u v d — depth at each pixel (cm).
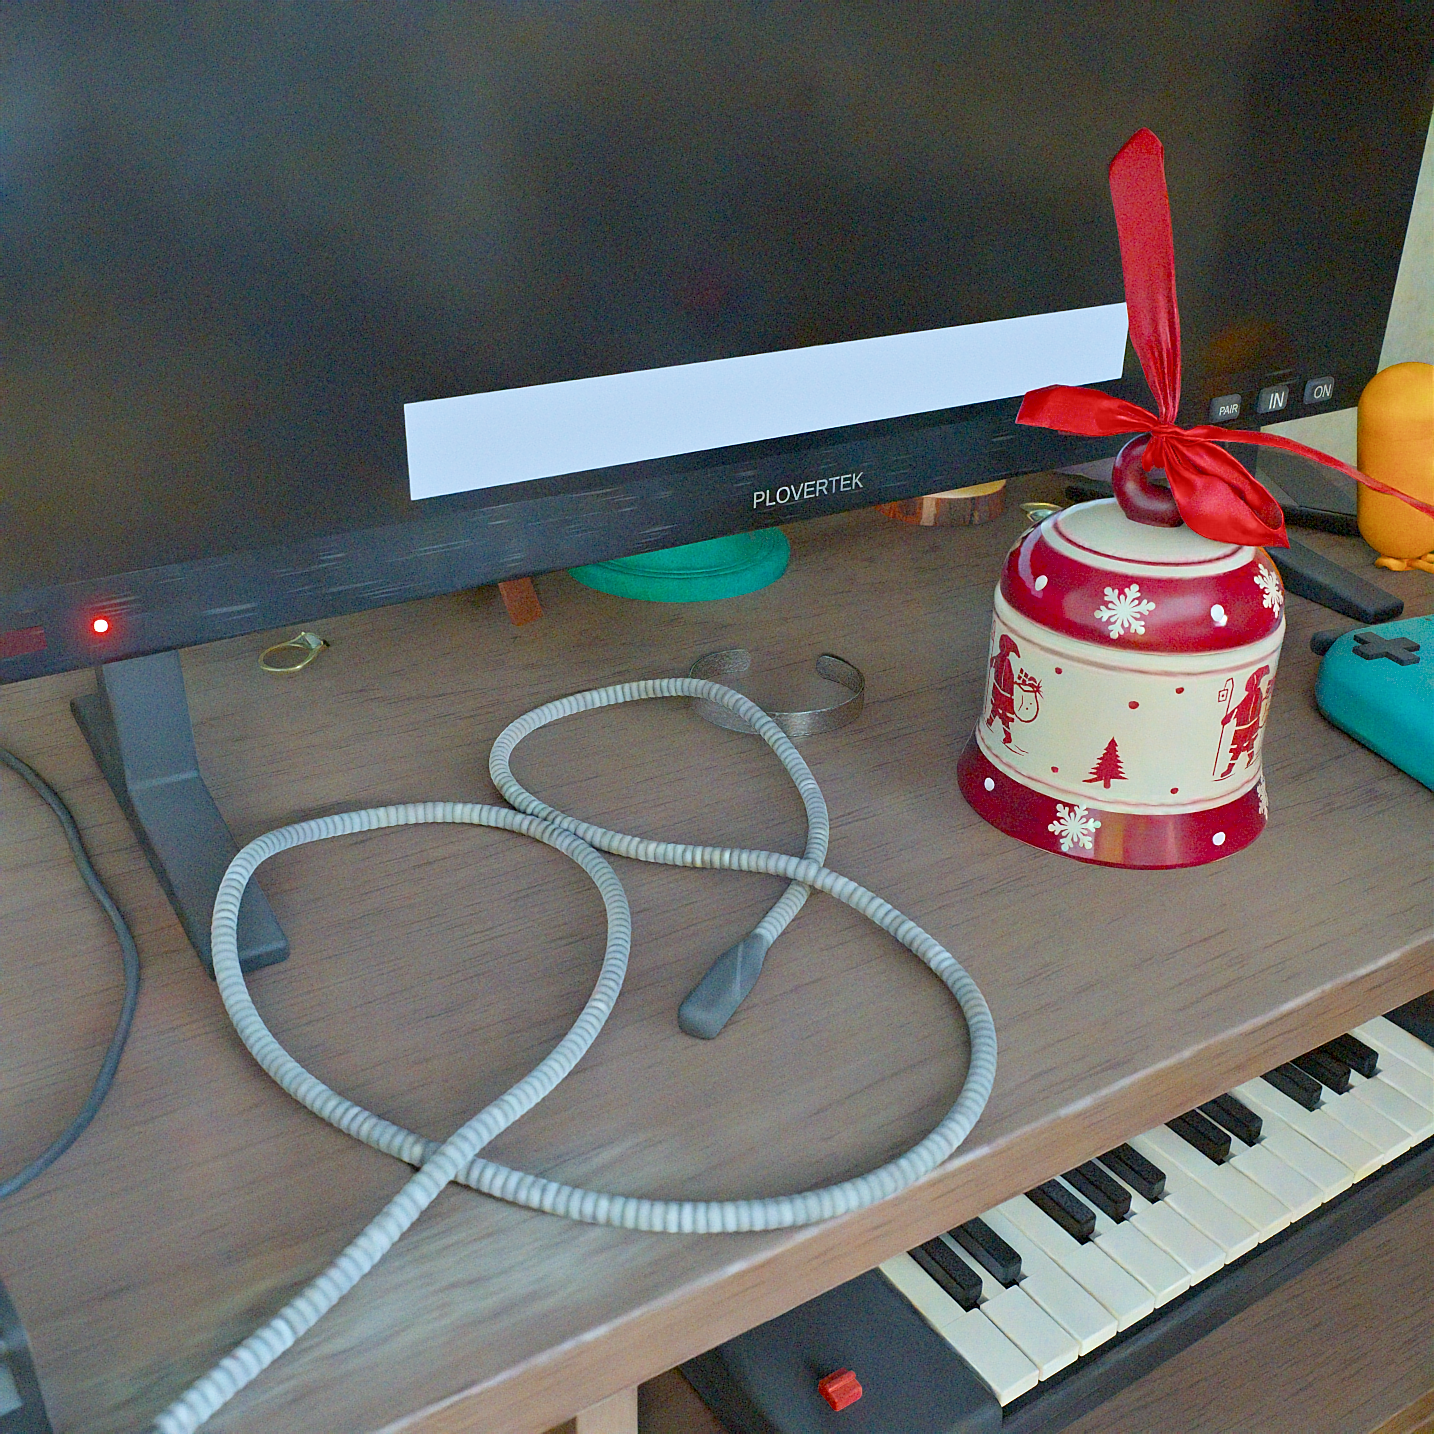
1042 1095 37.1
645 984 40.8
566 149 45.3
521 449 48.4
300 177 41.6
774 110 48.4
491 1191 33.6
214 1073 37.4
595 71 44.8
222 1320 30.8
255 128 40.5
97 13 37.6
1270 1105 67.2
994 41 51.8
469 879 45.2
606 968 40.3
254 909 42.0
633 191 47.0
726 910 43.9
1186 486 43.6
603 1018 38.7
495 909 43.8
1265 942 42.9
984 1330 56.1
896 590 65.3
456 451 47.2
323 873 45.3
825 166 50.2
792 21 47.5
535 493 49.3
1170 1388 58.5
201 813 45.3
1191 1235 60.4
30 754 51.5
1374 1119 66.5
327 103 41.2
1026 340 57.8
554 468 49.3
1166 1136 65.3
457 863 45.9
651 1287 31.7
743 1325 33.2
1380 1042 71.1
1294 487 74.3
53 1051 38.1
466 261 45.0
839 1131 35.9
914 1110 36.6
